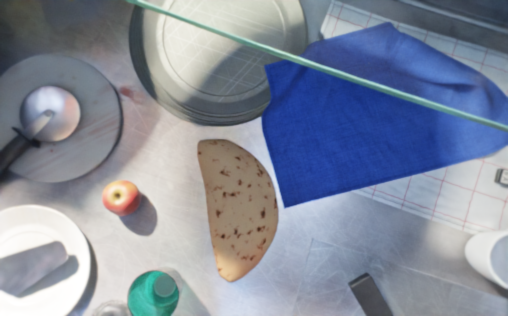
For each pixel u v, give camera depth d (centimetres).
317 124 80.2
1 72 81.1
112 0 82.5
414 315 76.2
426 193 79.2
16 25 81.9
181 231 78.5
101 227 78.5
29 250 75.7
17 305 76.7
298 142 79.9
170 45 77.6
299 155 79.6
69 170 78.3
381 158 79.6
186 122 80.4
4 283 76.6
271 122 80.2
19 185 79.2
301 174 79.3
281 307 77.3
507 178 78.2
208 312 77.2
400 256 78.3
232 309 77.3
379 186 79.3
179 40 77.7
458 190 79.3
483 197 79.2
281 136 80.0
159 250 78.2
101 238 78.4
